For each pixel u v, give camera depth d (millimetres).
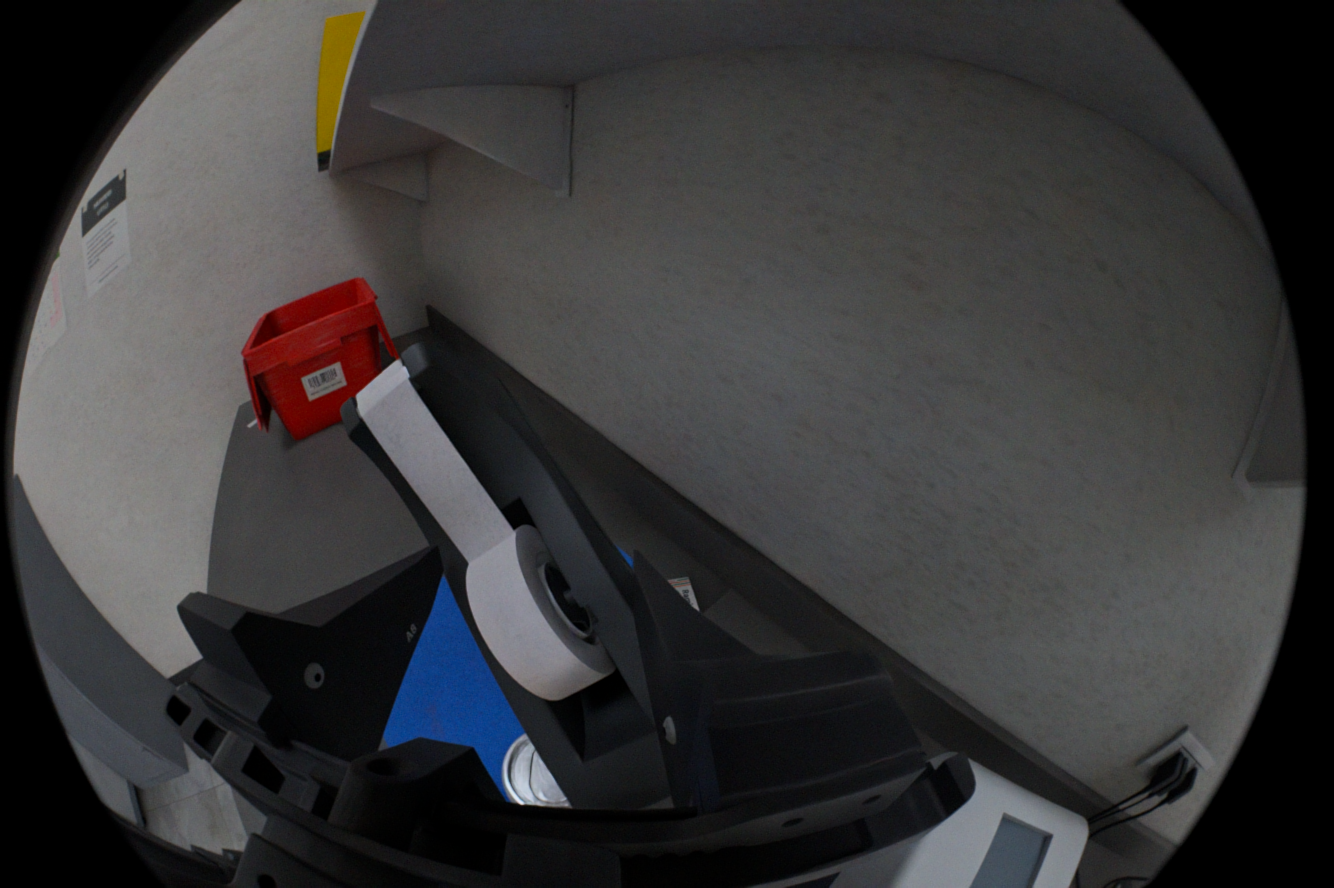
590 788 96
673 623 82
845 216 227
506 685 112
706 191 298
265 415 577
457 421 117
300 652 56
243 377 739
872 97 165
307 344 558
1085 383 145
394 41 123
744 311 328
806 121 207
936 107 140
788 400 333
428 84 236
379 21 89
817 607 375
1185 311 65
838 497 331
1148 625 116
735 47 198
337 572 431
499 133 330
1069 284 132
